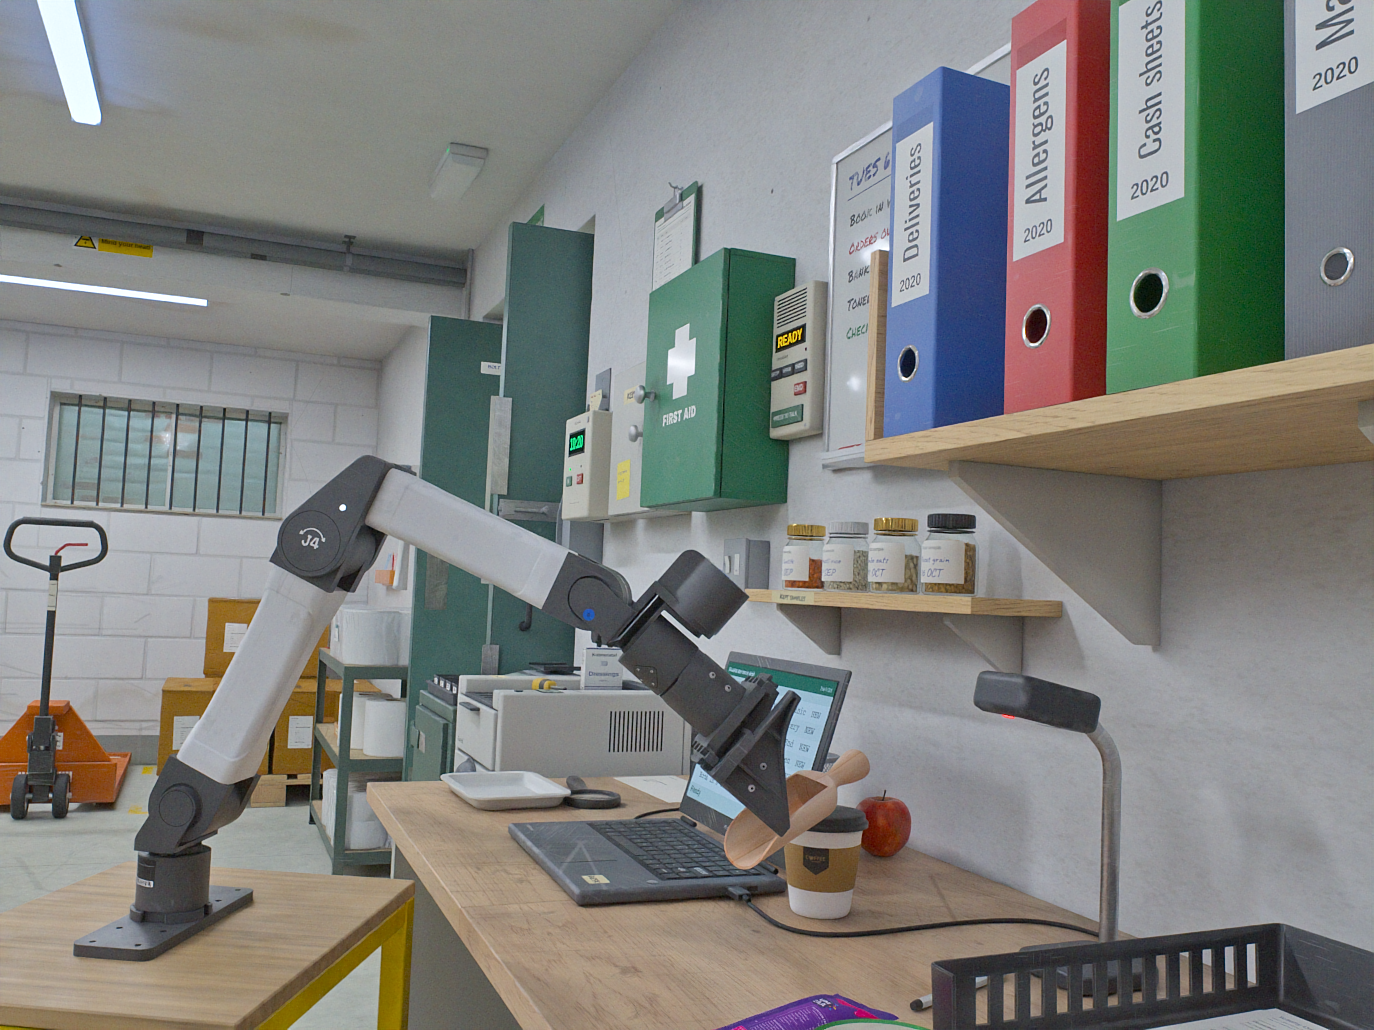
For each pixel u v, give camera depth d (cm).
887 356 103.5
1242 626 100.7
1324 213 65.6
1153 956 86.2
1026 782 125.7
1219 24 73.0
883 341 105.9
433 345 392.2
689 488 186.4
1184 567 107.2
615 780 185.5
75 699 590.4
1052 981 82.4
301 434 640.5
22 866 389.9
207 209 393.5
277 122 314.7
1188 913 104.0
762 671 141.8
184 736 497.2
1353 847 89.4
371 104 300.4
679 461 191.2
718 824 137.6
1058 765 121.2
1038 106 86.0
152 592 607.2
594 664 219.5
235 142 330.6
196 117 313.2
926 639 145.0
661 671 99.0
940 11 151.0
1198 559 105.7
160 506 628.8
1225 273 72.2
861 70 169.4
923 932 107.7
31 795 463.9
